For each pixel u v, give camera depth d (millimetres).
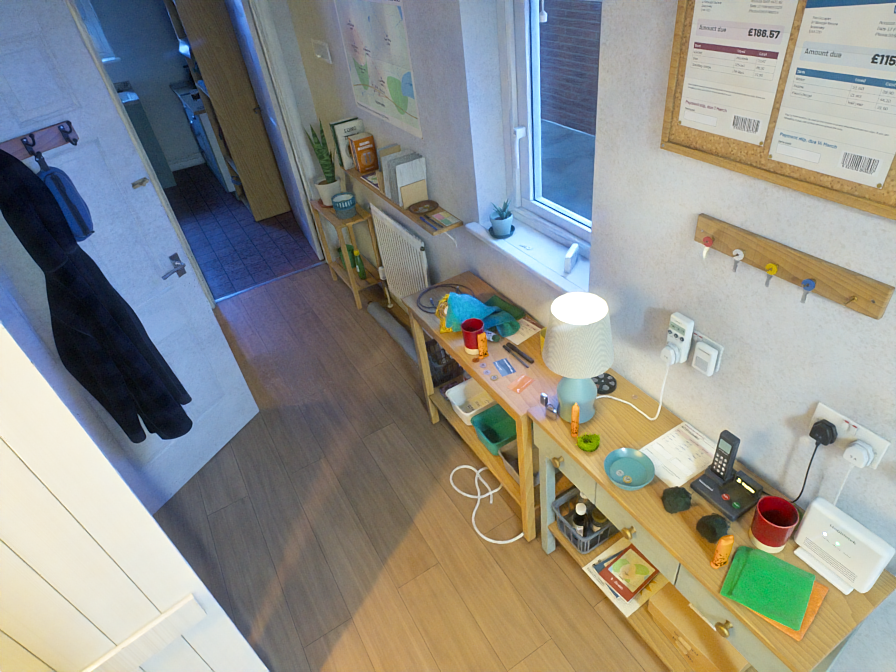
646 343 1665
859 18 882
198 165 6394
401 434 2779
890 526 1210
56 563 1095
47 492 1027
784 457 1384
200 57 4195
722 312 1368
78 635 1194
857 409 1165
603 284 1731
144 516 1180
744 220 1215
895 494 1170
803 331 1199
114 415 2232
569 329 1426
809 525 1234
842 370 1159
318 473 2638
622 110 1388
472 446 2411
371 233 3475
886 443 1132
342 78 2975
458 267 2644
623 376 1835
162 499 2568
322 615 2098
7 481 974
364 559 2260
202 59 4207
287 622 2091
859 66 906
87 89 1946
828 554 1221
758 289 1254
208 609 1412
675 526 1368
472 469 2555
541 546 2225
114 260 2146
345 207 3351
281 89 3455
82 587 1153
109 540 1150
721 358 1428
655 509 1410
